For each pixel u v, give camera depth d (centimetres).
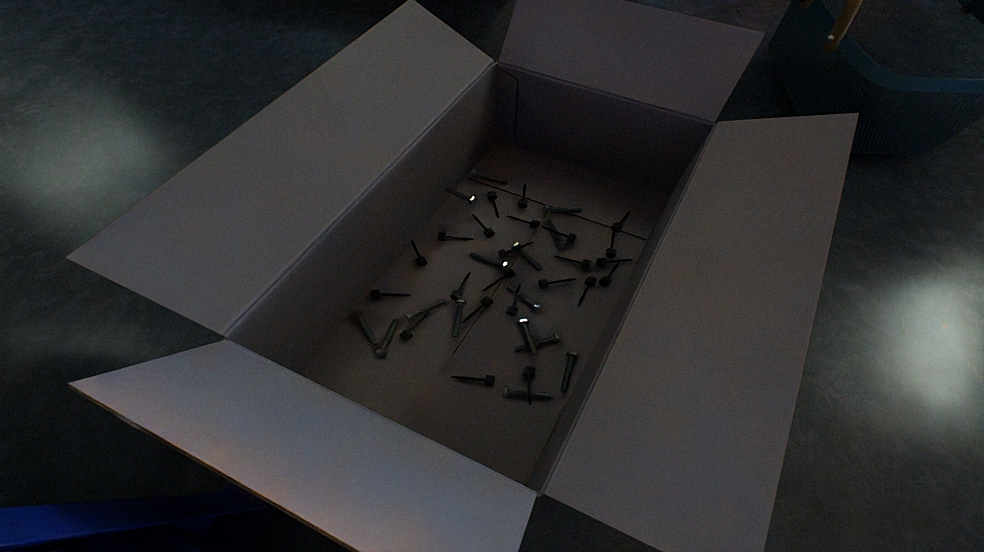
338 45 84.8
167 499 34.3
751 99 77.6
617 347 35.8
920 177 68.0
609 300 55.7
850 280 58.0
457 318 52.9
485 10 92.0
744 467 26.9
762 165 43.5
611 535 42.4
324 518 23.0
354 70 47.9
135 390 27.4
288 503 23.1
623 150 61.0
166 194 37.3
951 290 57.4
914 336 53.9
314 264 42.7
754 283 35.1
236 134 41.0
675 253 40.1
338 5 92.4
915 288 57.5
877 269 59.0
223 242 38.1
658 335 35.1
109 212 62.6
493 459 45.3
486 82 57.3
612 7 50.6
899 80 54.9
